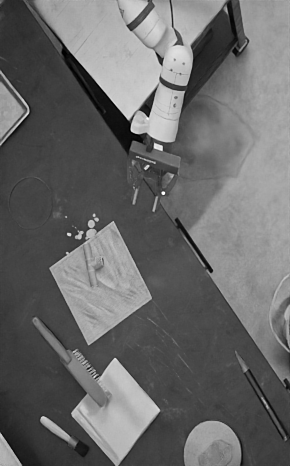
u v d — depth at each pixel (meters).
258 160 4.033
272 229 4.024
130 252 3.120
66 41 3.306
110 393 3.090
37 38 3.142
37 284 3.116
